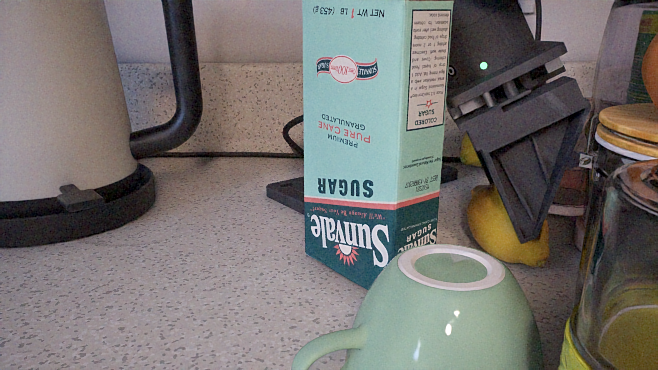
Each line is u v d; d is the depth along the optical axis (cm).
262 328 32.5
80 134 43.6
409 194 33.4
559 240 44.7
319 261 40.0
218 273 38.8
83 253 41.6
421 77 31.5
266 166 63.3
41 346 30.6
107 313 33.8
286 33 67.3
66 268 39.3
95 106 44.5
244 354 30.1
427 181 34.1
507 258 39.6
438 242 44.1
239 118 67.6
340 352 30.3
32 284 37.1
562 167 35.3
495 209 39.5
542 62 33.3
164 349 30.4
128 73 64.2
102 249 42.3
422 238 35.2
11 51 40.1
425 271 26.1
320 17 34.6
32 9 40.3
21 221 41.6
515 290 25.3
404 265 26.3
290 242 43.8
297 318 33.5
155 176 59.4
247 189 55.7
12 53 40.2
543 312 34.4
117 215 45.8
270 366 29.1
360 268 36.6
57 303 34.8
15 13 39.8
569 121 35.7
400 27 30.0
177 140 49.3
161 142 49.0
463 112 34.9
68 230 43.2
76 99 43.1
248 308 34.5
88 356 29.8
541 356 25.7
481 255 27.5
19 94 40.8
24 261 40.3
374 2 31.1
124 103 48.7
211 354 30.1
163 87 65.3
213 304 34.9
